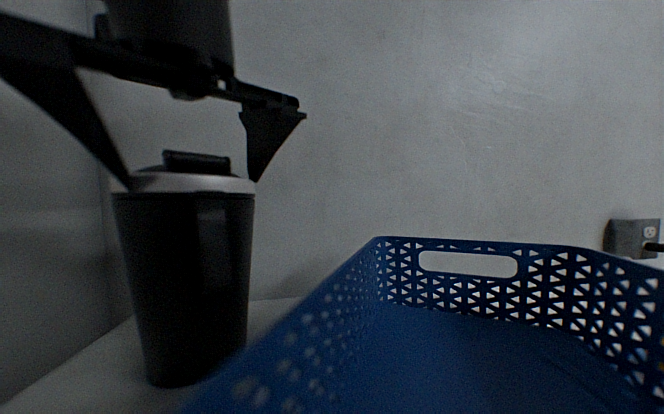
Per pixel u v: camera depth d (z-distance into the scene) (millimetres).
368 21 364
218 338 163
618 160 486
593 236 486
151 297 143
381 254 264
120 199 138
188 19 106
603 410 131
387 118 381
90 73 298
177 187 136
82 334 281
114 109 306
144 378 162
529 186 445
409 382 152
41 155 240
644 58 482
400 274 262
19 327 219
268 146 170
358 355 171
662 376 133
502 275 446
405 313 242
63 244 261
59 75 83
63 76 84
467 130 411
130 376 164
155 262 139
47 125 247
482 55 407
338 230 377
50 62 80
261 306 270
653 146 503
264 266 357
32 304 230
